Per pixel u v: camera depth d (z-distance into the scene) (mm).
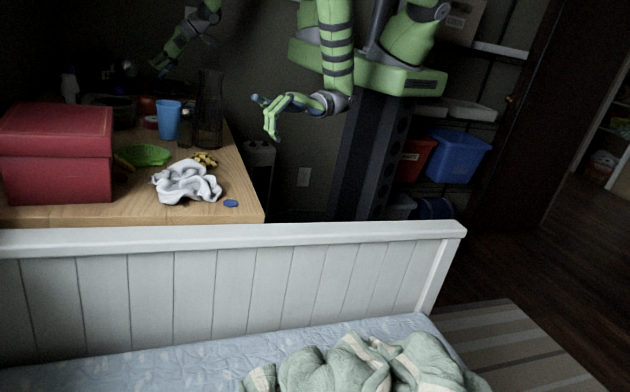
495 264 2282
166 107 976
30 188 634
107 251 605
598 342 1807
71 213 651
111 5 1390
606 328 1919
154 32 1477
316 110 866
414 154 1851
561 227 3001
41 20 1217
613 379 1605
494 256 2369
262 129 1822
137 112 1195
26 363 674
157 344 757
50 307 638
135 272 661
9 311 616
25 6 1079
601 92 2384
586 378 1572
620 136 4151
